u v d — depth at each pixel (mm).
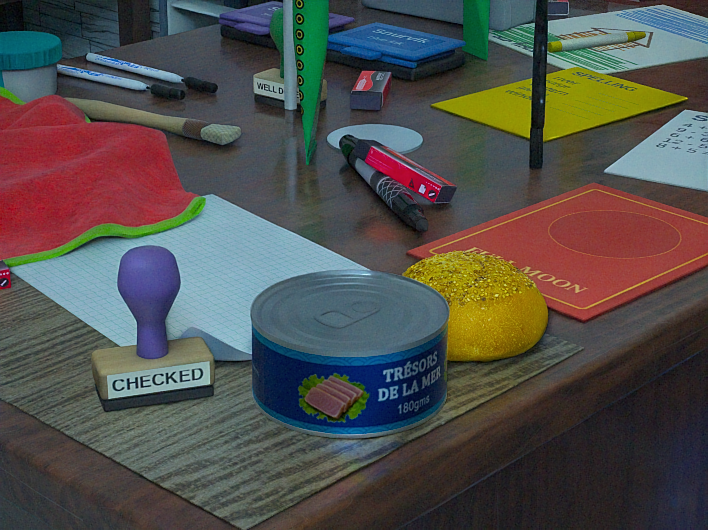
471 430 660
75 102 1058
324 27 948
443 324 656
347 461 630
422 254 831
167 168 917
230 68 1175
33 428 657
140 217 866
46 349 724
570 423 716
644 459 820
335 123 1050
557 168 967
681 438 845
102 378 660
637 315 766
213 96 1107
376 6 1347
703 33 1272
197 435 650
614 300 777
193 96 1107
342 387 638
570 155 991
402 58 1141
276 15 1059
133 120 1034
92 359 675
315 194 922
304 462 630
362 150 913
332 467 626
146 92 1115
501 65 1186
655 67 1183
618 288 791
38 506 639
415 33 1198
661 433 827
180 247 840
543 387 695
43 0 2650
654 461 829
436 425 659
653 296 787
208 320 754
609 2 1379
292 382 645
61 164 902
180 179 945
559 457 755
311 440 646
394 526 634
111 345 729
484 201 913
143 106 1084
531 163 964
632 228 868
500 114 1064
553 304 772
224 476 619
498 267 725
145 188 894
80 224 846
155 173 909
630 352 739
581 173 959
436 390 663
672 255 832
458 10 1293
